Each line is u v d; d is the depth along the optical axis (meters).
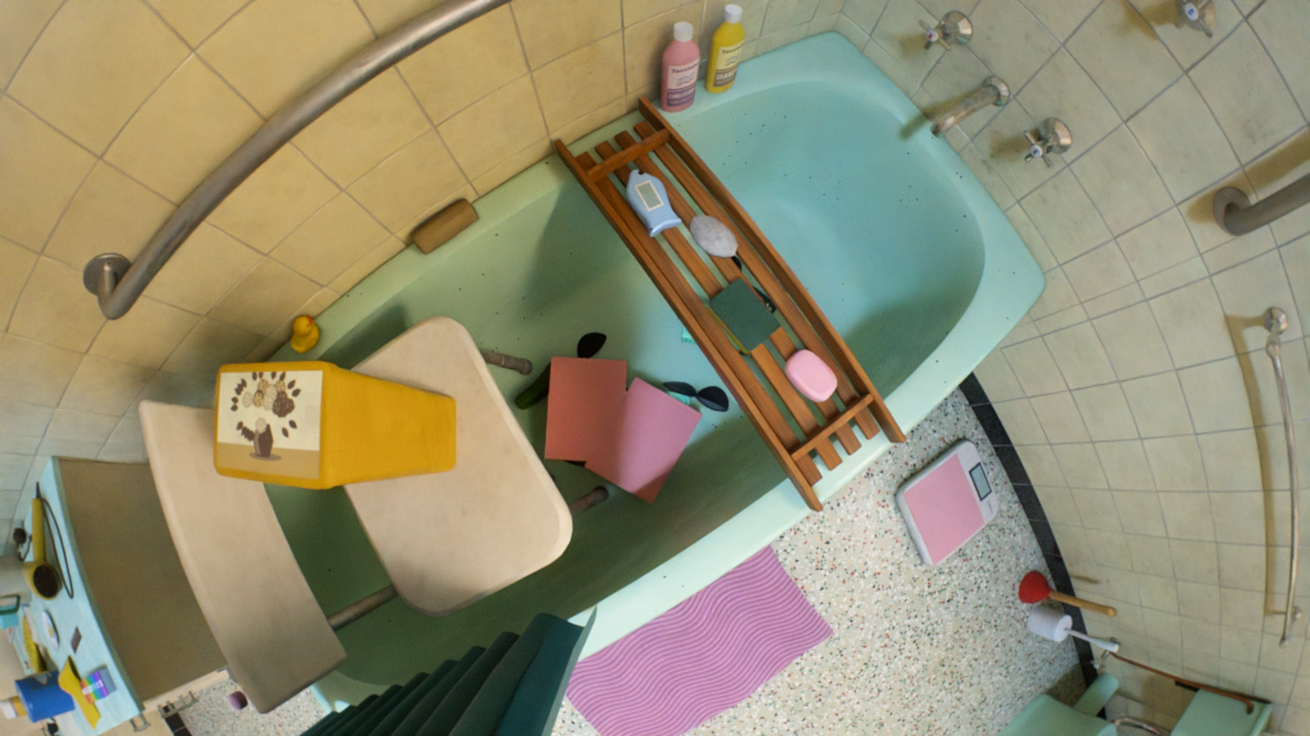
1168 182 0.361
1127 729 0.701
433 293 0.792
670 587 0.635
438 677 0.529
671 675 1.070
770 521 0.649
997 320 0.698
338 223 0.581
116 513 0.479
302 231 0.541
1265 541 0.259
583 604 0.660
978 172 0.745
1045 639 1.033
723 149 0.930
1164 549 0.572
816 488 0.656
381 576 0.892
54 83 0.119
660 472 0.999
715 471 0.967
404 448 0.463
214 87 0.281
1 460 0.238
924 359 0.699
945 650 1.055
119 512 0.488
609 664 1.078
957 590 1.089
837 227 1.082
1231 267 0.296
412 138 0.542
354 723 0.440
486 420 0.618
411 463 0.477
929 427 1.178
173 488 0.312
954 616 1.074
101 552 0.400
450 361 0.632
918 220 0.878
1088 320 0.656
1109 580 0.793
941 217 0.816
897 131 0.794
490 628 0.769
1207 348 0.388
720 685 1.062
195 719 0.973
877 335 1.005
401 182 0.601
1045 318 0.769
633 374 1.089
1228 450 0.370
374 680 0.617
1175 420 0.499
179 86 0.247
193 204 0.308
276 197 0.460
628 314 1.114
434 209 0.704
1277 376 0.214
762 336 0.653
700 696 1.057
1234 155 0.218
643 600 0.632
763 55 0.798
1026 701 0.990
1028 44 0.466
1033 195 0.648
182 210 0.305
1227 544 0.371
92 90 0.164
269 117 0.362
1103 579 0.818
